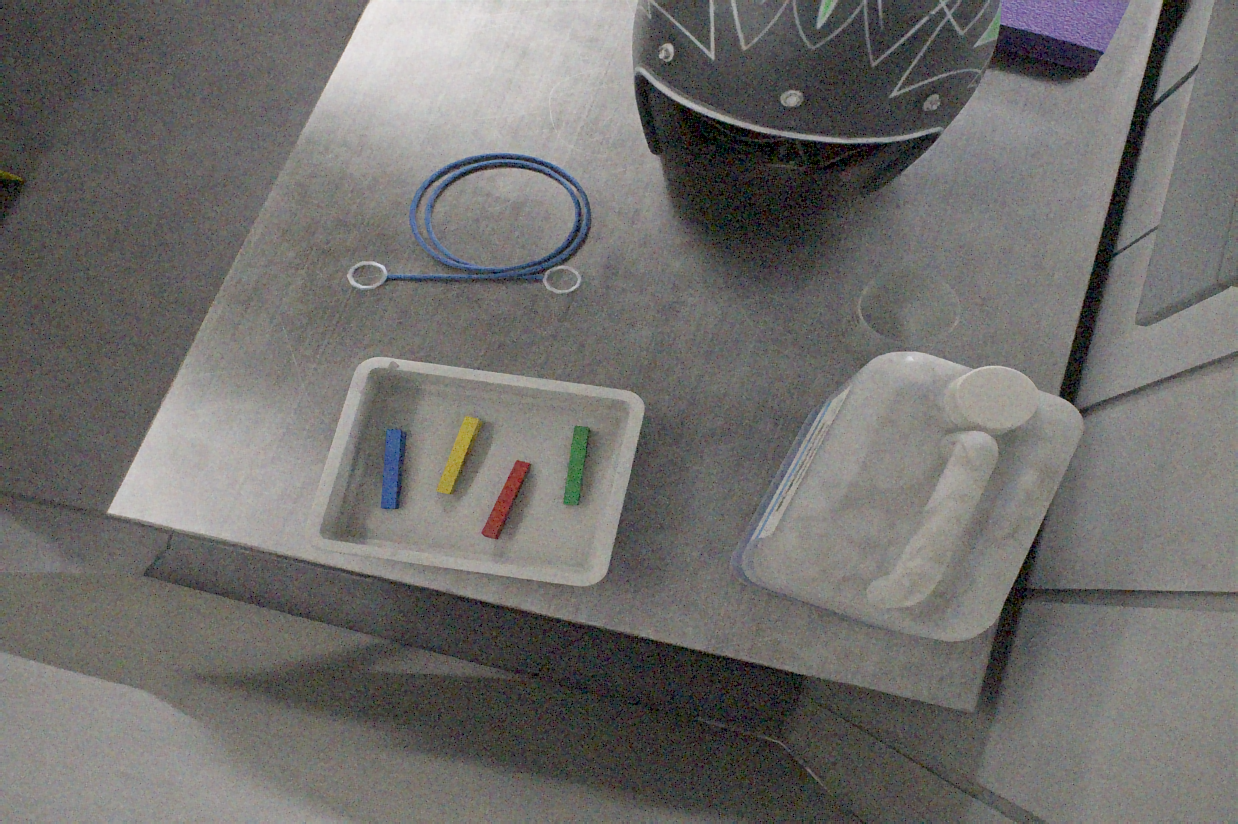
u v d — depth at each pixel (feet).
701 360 2.668
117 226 5.617
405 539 2.519
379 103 2.857
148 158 5.731
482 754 2.843
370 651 4.417
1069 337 2.700
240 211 5.652
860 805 3.367
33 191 5.667
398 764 2.469
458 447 2.524
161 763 1.977
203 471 2.570
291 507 2.549
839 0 1.995
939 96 2.182
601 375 2.653
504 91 2.873
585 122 2.851
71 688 2.391
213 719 2.444
